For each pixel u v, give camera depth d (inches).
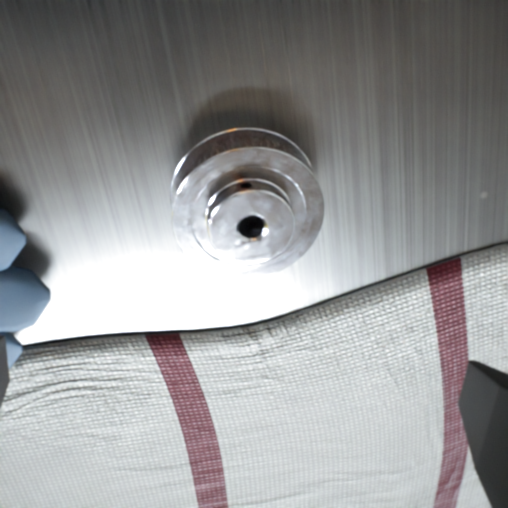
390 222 8.83
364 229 8.84
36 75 7.31
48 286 8.78
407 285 9.34
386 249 9.05
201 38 7.30
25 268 8.32
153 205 8.33
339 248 8.96
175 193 8.22
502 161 8.52
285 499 11.57
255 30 7.32
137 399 9.92
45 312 9.00
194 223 7.92
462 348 10.10
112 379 9.67
